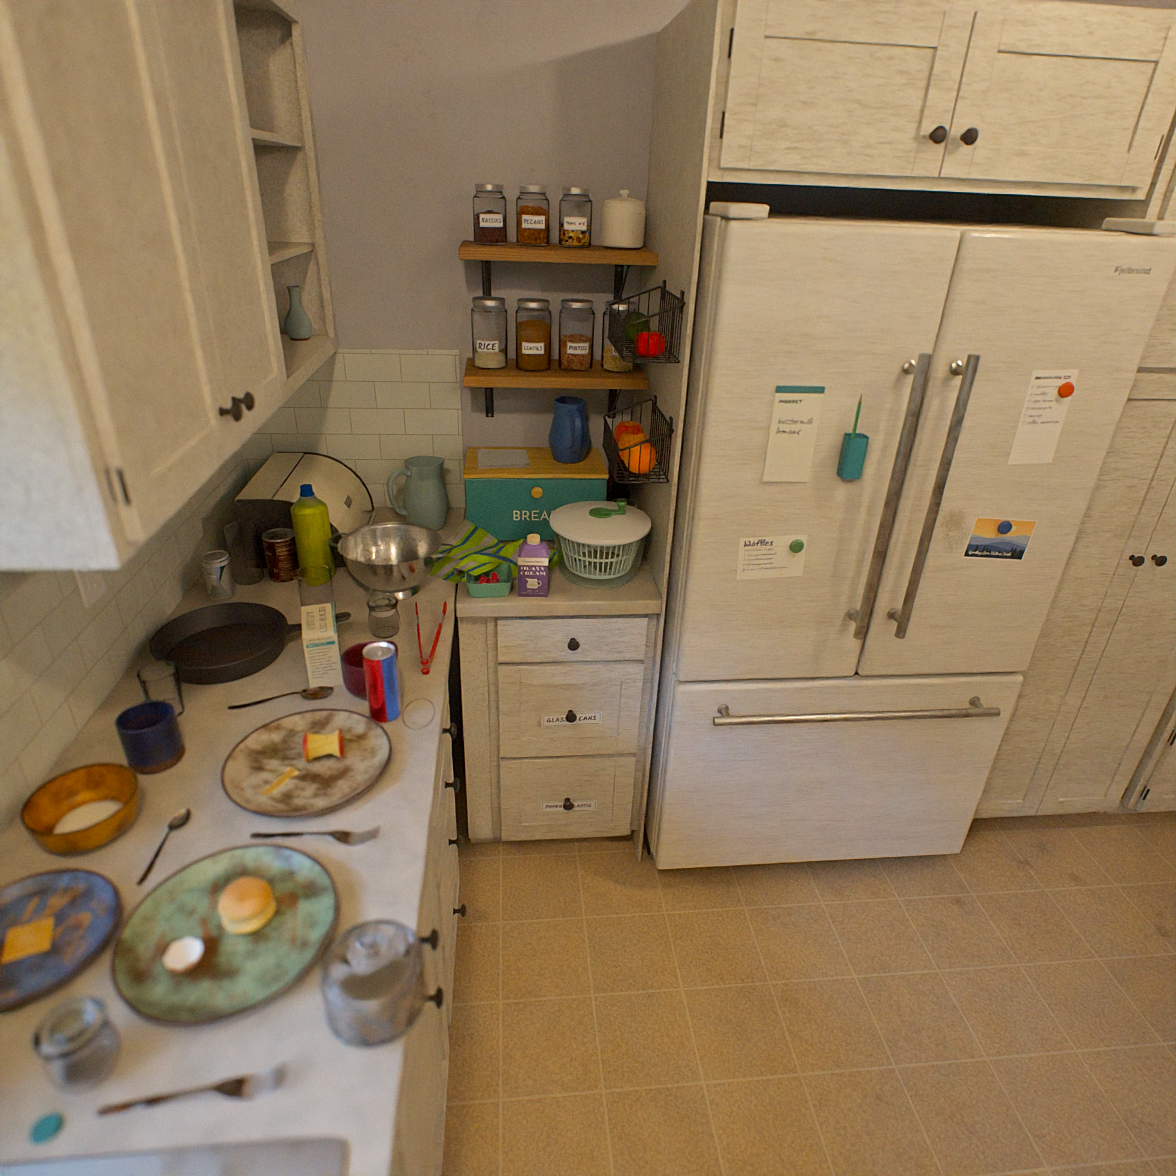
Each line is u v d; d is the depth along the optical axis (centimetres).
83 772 117.3
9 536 85.9
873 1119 167.2
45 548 87.0
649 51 184.0
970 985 196.6
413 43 178.7
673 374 170.3
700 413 158.0
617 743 207.9
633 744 208.6
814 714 185.2
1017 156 149.0
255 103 179.6
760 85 139.8
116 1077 83.5
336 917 102.6
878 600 177.8
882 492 164.4
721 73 139.4
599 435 227.5
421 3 175.4
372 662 132.5
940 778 206.4
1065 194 155.1
